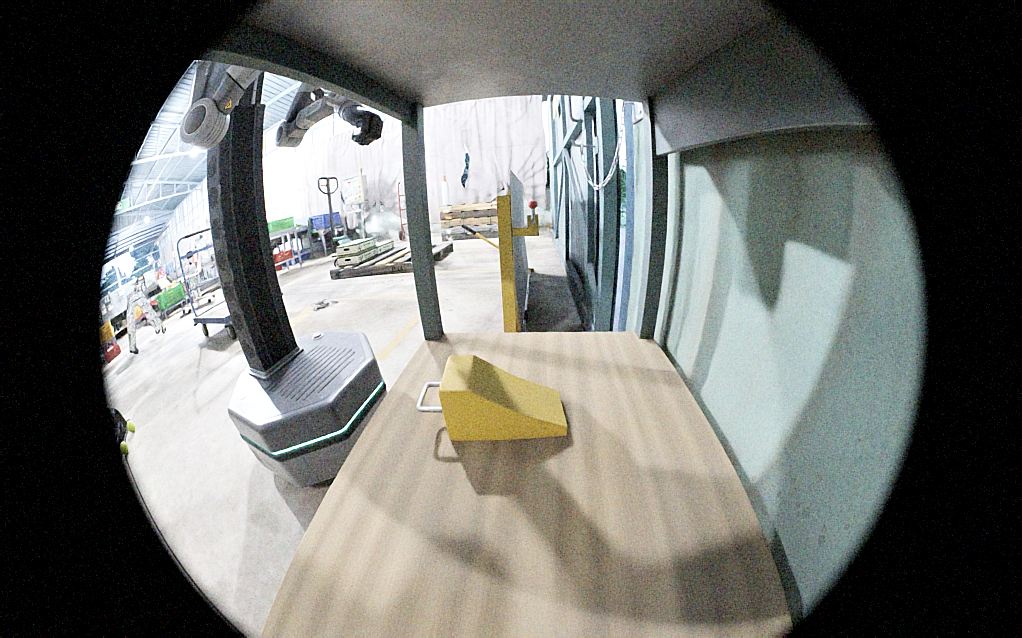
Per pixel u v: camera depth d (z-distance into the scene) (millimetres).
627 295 935
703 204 408
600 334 669
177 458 406
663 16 141
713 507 234
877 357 88
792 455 189
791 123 118
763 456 244
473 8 164
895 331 66
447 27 198
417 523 258
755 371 293
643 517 249
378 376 700
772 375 255
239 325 516
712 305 416
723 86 193
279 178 5172
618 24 182
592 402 451
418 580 191
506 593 184
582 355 588
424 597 173
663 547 207
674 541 210
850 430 109
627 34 201
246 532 332
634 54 251
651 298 593
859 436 95
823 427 150
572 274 1772
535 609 166
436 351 627
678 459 317
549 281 2078
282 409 472
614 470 321
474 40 239
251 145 404
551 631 142
